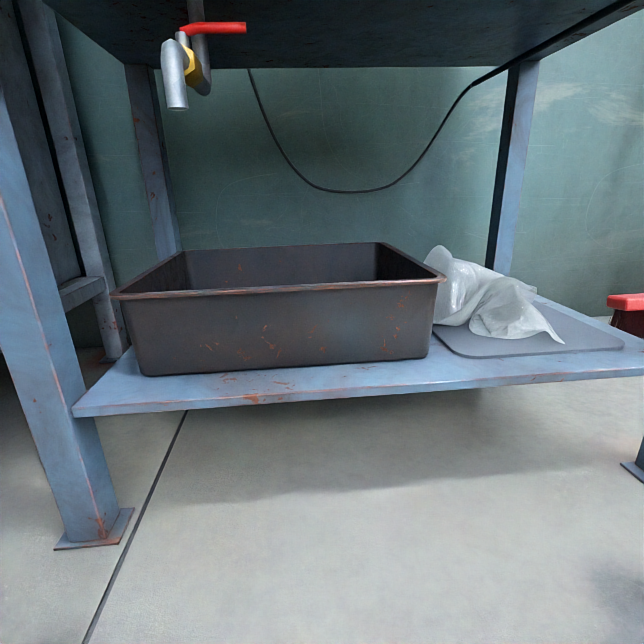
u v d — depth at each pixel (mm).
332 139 844
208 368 423
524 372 409
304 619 341
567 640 320
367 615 343
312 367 435
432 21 516
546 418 617
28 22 655
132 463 545
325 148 849
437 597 356
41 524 449
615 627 328
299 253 664
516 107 720
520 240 964
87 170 766
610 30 819
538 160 900
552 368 415
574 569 377
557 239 972
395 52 633
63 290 704
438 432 591
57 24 731
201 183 851
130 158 822
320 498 473
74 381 379
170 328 401
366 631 331
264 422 630
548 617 337
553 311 581
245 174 853
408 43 594
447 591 361
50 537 431
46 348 341
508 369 416
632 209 962
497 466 517
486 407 652
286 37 555
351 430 602
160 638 330
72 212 764
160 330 400
